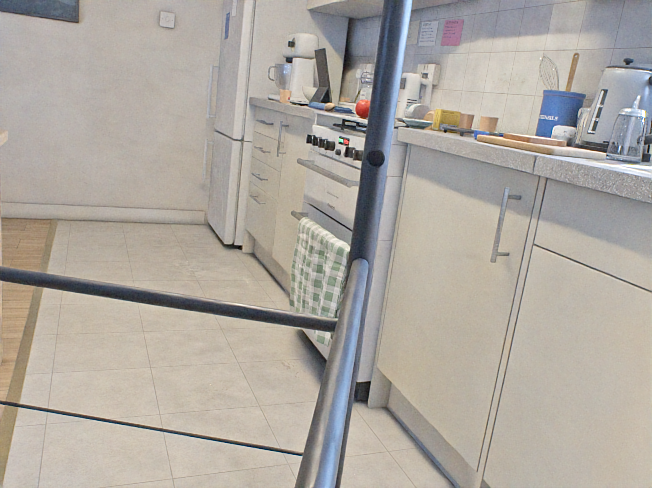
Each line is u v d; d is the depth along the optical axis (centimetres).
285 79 310.8
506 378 131.4
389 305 182.6
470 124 190.7
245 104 335.6
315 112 221.9
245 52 326.6
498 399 133.8
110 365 200.1
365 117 219.4
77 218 378.9
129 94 371.4
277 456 162.3
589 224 110.7
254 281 305.1
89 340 216.3
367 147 63.5
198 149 396.1
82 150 370.3
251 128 339.4
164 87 377.7
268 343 233.3
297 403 191.2
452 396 150.5
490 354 136.8
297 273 214.8
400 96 245.3
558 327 117.4
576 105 175.0
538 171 118.2
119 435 162.6
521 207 128.1
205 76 385.0
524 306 126.6
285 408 187.3
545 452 119.9
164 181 393.8
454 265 150.9
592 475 108.7
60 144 364.9
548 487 118.9
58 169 368.3
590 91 181.9
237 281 301.7
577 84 186.9
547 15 199.8
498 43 223.5
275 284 304.6
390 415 191.2
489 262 137.9
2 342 193.9
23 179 362.7
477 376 141.1
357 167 186.8
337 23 340.9
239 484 149.0
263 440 168.8
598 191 108.9
